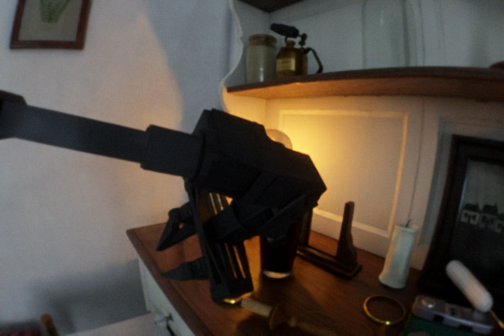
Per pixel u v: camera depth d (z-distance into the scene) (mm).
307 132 615
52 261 606
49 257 599
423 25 345
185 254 470
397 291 345
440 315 198
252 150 181
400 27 389
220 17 843
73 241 649
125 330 403
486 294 185
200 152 152
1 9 369
